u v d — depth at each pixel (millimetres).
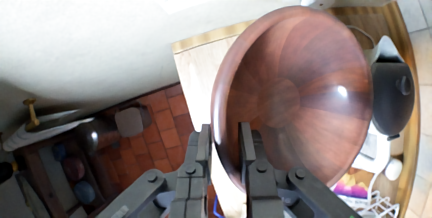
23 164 662
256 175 79
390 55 173
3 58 111
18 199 713
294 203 81
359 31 342
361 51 112
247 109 156
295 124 173
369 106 126
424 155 287
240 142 108
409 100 154
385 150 184
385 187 396
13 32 93
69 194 1332
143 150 1422
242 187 108
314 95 167
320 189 68
